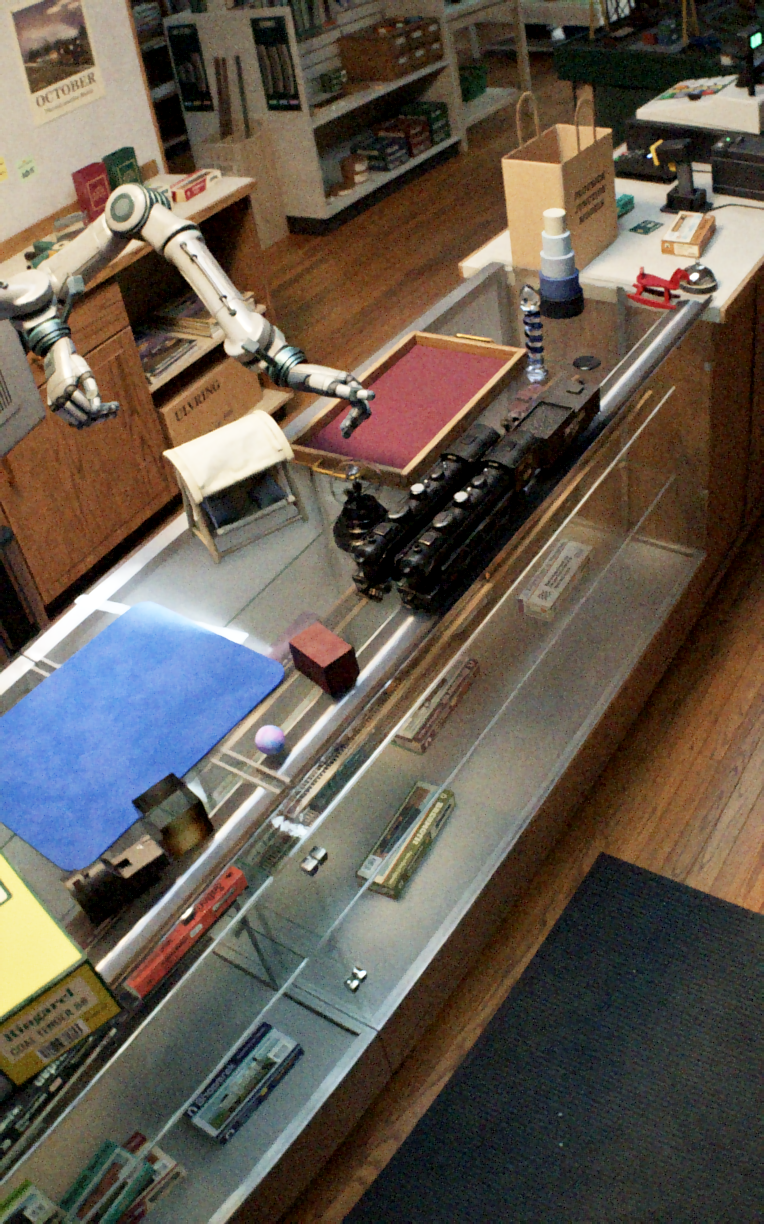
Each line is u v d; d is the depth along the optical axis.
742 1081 1.764
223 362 3.445
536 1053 1.892
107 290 2.828
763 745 2.364
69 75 2.931
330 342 4.138
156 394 3.352
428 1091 1.869
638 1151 1.700
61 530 2.952
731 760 2.349
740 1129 1.689
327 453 1.726
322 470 1.706
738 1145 1.665
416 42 5.080
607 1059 1.857
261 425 1.583
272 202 4.936
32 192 2.992
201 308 3.360
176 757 1.316
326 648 1.356
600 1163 1.695
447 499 1.545
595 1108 1.784
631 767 2.383
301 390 1.618
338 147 5.393
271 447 1.575
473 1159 1.744
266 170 4.829
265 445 1.575
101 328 2.854
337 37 5.062
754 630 2.642
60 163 3.039
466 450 1.573
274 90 4.562
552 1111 1.793
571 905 2.134
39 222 3.024
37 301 1.462
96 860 1.132
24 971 0.974
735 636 2.638
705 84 2.792
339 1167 1.769
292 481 1.621
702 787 2.307
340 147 5.406
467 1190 1.696
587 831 2.271
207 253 1.660
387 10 5.297
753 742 2.376
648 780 2.347
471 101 5.953
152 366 3.145
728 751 2.370
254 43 4.448
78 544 3.022
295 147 4.735
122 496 3.115
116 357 2.930
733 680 2.529
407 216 5.059
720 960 1.971
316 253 4.858
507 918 2.138
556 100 6.370
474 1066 1.890
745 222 2.374
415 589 1.450
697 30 4.095
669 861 2.177
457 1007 1.999
